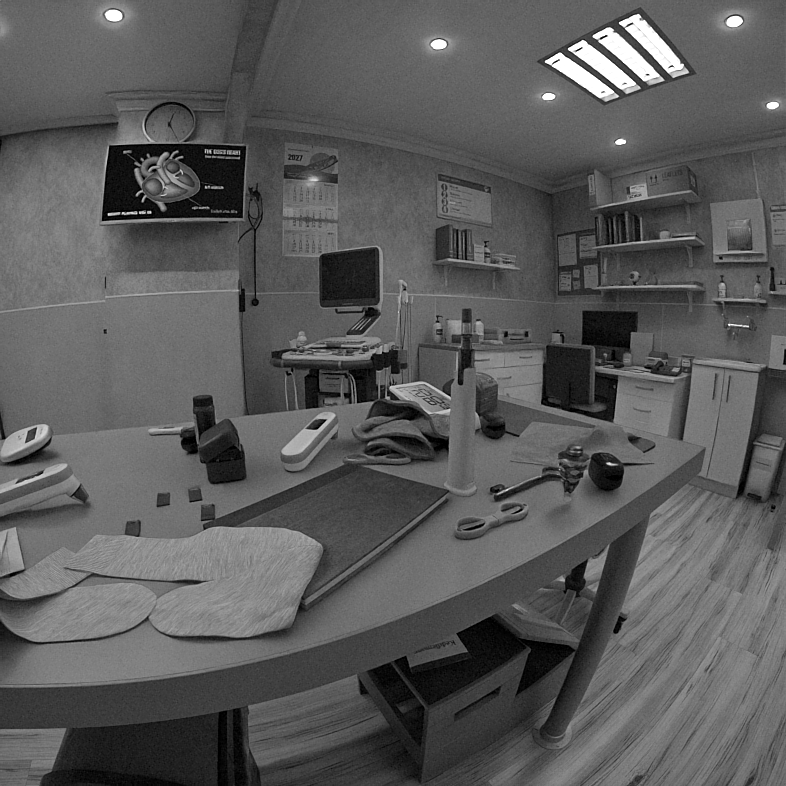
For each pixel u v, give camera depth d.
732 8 0.632
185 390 1.827
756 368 1.537
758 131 1.357
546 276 3.295
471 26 1.175
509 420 0.715
